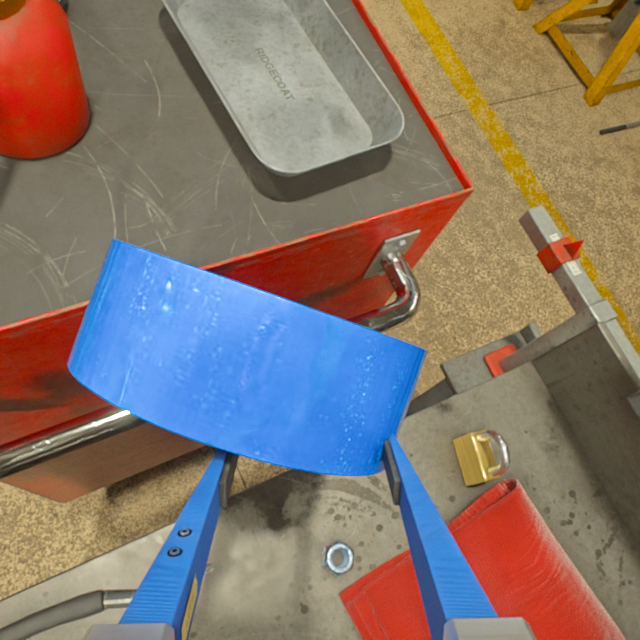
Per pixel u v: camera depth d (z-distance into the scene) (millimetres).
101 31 492
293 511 440
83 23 491
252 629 403
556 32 2126
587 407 491
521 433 508
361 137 491
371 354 176
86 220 419
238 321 162
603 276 1774
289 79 500
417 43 2011
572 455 511
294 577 422
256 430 164
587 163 1958
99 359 176
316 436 171
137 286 173
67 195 424
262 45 509
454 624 109
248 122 471
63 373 481
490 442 498
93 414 436
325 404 170
